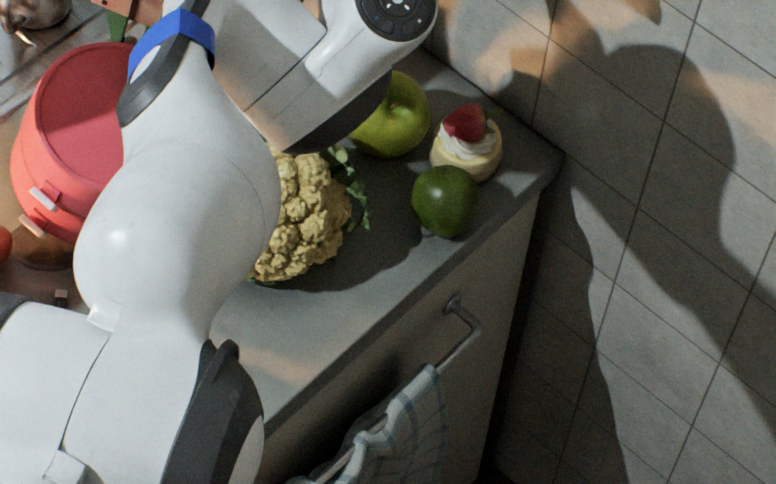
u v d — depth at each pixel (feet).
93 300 3.492
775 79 5.055
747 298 5.840
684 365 6.393
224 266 3.530
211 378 3.410
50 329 3.433
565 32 5.648
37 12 6.188
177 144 3.669
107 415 3.348
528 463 7.879
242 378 3.466
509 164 6.047
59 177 5.257
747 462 6.498
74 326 3.454
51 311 3.495
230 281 3.582
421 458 6.330
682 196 5.745
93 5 6.362
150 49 4.037
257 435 3.459
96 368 3.381
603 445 7.245
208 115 3.791
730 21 5.039
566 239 6.440
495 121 6.149
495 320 6.728
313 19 4.435
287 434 5.676
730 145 5.396
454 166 5.770
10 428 3.358
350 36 4.311
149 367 3.400
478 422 7.500
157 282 3.425
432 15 4.361
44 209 5.507
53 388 3.360
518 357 7.304
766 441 6.312
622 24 5.409
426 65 6.275
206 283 3.476
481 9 5.911
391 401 5.893
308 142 4.415
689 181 5.666
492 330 6.782
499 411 7.823
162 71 3.875
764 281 5.710
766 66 5.048
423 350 6.252
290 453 5.818
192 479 3.348
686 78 5.347
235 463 3.389
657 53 5.373
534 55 5.854
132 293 3.436
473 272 6.139
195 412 3.364
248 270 3.694
